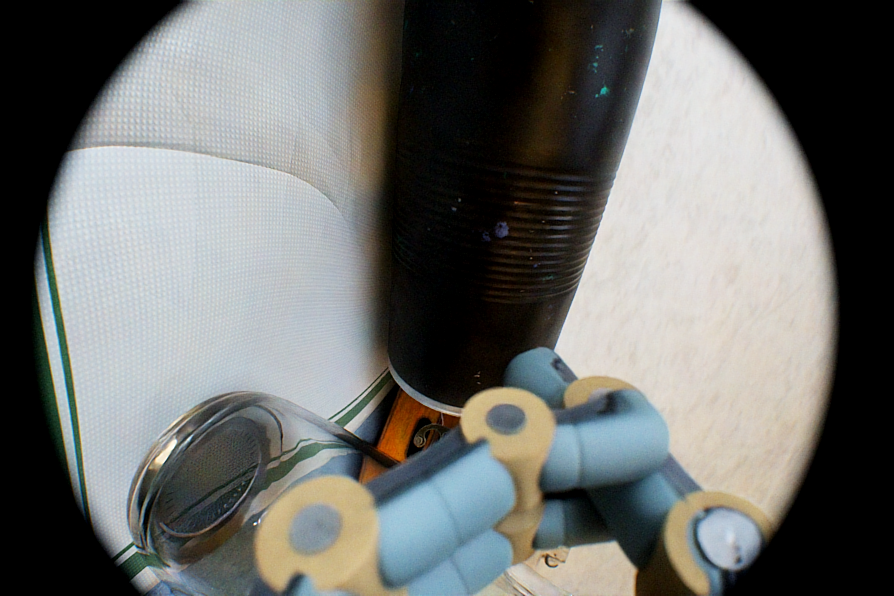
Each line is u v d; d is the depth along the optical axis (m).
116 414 0.079
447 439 0.050
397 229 0.159
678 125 0.259
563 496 0.059
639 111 0.267
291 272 0.128
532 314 0.151
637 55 0.103
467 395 0.175
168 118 0.072
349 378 0.195
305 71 0.104
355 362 0.196
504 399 0.054
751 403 0.292
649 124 0.267
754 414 0.293
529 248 0.131
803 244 0.243
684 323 0.299
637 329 0.316
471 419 0.051
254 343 0.121
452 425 0.218
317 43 0.105
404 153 0.138
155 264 0.080
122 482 0.083
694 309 0.292
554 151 0.112
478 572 0.052
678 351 0.307
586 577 0.413
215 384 0.109
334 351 0.172
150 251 0.078
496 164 0.116
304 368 0.153
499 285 0.140
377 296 0.198
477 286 0.141
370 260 0.179
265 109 0.095
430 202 0.134
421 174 0.131
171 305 0.088
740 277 0.271
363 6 0.117
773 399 0.283
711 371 0.300
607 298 0.318
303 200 0.123
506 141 0.111
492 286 0.140
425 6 0.104
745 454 0.305
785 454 0.288
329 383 0.176
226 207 0.094
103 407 0.075
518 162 0.114
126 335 0.078
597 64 0.098
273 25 0.087
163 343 0.088
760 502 0.308
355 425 0.219
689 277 0.287
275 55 0.092
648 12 0.095
